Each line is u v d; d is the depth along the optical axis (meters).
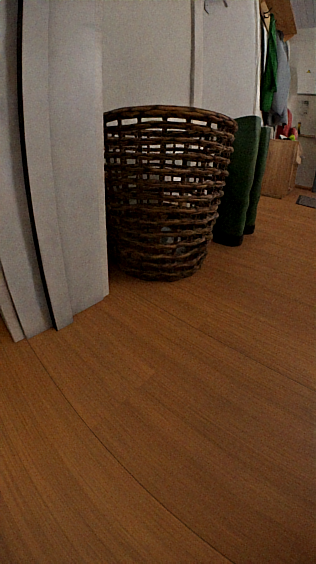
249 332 0.268
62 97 0.195
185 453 0.138
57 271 0.250
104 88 0.449
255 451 0.129
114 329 0.284
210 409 0.174
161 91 0.583
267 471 0.111
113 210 0.369
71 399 0.187
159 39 0.501
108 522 0.089
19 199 0.202
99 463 0.131
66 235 0.258
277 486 0.098
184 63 0.612
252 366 0.216
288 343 0.240
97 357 0.239
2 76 0.147
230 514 0.088
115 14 0.380
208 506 0.096
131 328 0.286
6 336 0.259
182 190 0.304
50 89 0.183
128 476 0.122
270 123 1.450
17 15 0.128
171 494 0.108
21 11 0.121
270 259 0.479
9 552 0.061
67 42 0.172
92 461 0.133
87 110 0.221
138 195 0.316
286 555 0.051
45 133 0.187
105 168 0.336
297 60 1.952
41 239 0.222
